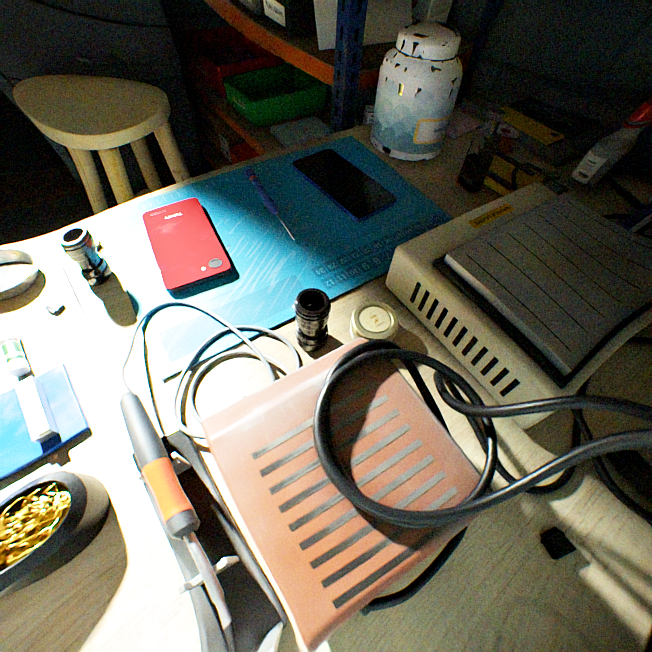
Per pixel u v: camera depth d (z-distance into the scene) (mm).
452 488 193
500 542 253
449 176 517
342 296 381
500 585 238
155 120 947
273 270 393
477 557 247
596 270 308
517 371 271
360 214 440
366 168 511
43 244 408
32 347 328
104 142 890
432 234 345
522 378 270
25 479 264
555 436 301
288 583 164
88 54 1141
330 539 177
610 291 294
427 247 334
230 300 367
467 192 497
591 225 346
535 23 706
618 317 278
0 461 266
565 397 162
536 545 252
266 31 782
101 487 256
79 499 228
